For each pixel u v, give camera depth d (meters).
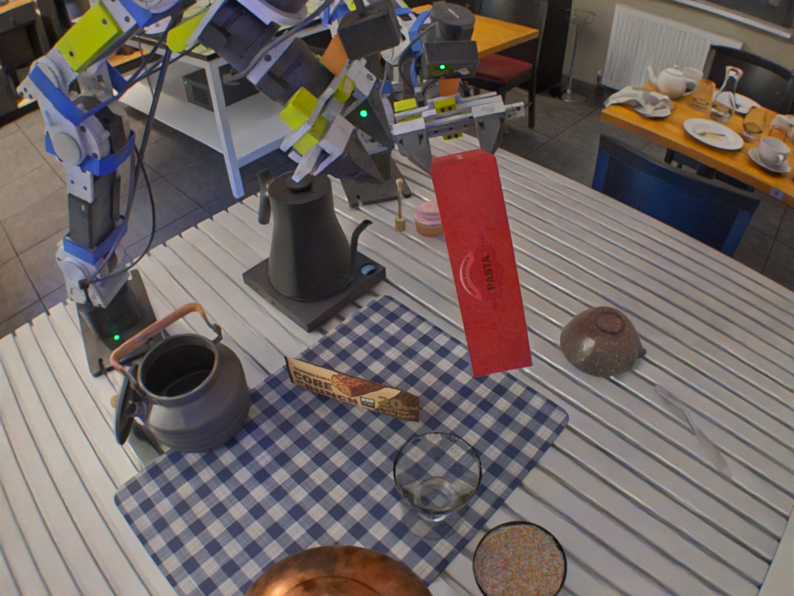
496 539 0.518
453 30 0.643
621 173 1.306
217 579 0.513
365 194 1.035
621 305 0.820
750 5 2.493
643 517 0.558
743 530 0.530
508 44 2.173
